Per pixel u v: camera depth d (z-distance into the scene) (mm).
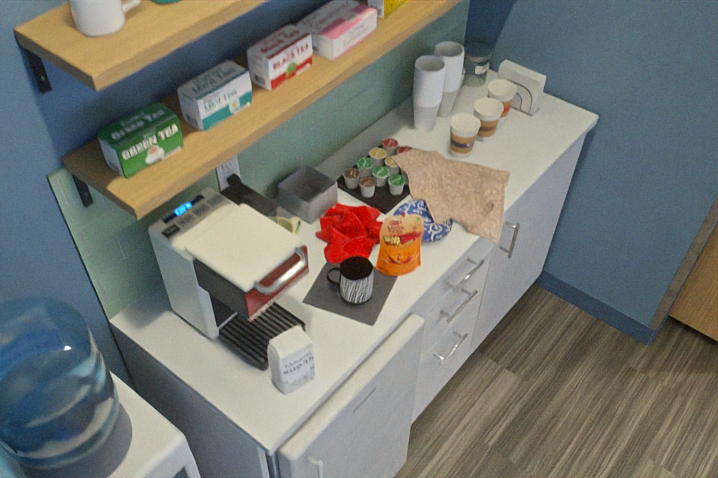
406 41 2149
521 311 2870
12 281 1421
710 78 1992
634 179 2358
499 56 2417
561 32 2214
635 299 2668
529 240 2457
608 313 2798
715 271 2511
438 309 2015
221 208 1535
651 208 2382
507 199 2007
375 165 2077
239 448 1620
